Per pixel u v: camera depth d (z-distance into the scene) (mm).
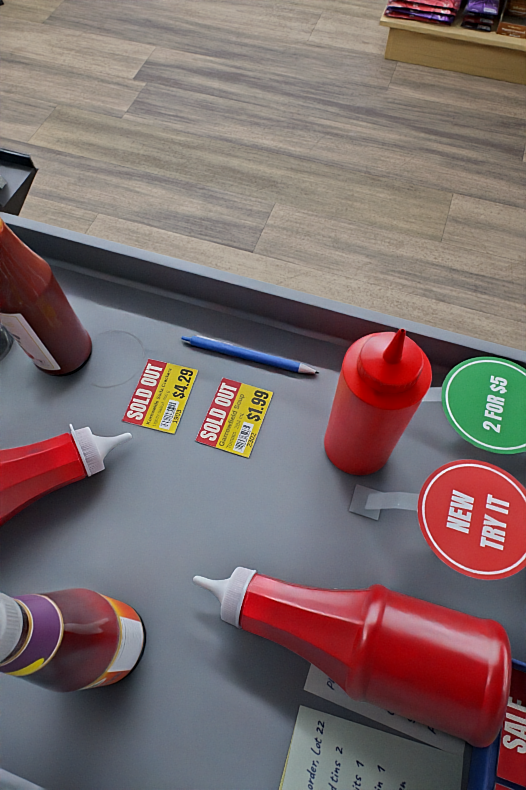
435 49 1989
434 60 2023
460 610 406
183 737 370
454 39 1939
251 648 395
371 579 417
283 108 1941
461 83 1999
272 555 426
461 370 444
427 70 2038
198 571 421
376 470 453
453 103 1945
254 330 526
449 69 2033
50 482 419
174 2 2276
